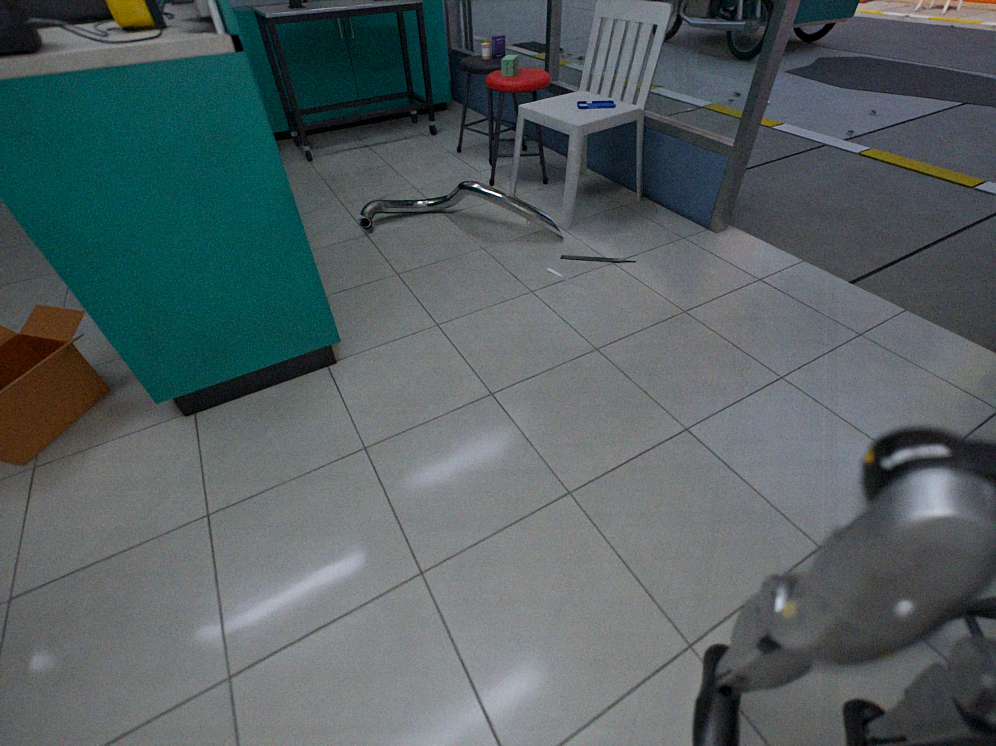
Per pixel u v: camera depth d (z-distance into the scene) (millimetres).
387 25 3142
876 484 436
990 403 1375
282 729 859
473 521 1148
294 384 1512
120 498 1222
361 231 2264
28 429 1303
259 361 1434
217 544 1122
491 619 985
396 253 2102
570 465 1258
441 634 967
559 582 1036
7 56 855
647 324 1686
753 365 1519
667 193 2314
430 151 3043
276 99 3078
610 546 1093
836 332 1626
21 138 908
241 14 2756
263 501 1204
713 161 2034
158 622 998
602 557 1074
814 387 1441
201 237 1160
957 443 412
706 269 1938
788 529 1112
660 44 1967
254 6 2889
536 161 2867
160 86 963
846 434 1309
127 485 1250
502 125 3395
